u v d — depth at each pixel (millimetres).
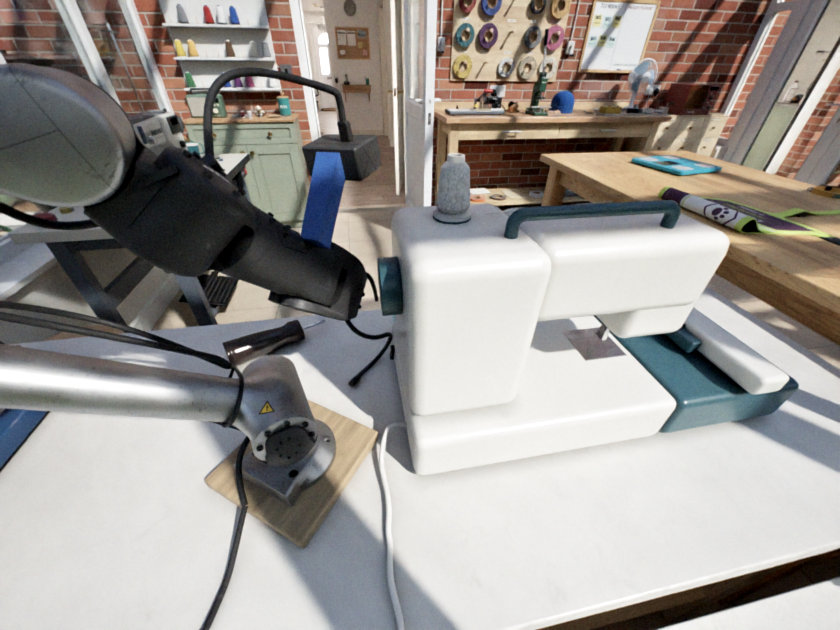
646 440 495
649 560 374
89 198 193
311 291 352
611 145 3443
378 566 367
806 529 401
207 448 475
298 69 2684
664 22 2938
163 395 296
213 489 425
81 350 630
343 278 406
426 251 308
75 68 2445
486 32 2747
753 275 827
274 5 2441
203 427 502
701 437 500
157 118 1543
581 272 337
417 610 338
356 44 6137
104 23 2337
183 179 215
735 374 465
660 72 3175
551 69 2971
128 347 639
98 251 1616
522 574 363
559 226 360
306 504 401
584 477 449
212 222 232
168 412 302
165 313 2051
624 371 488
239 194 243
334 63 6250
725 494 433
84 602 338
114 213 211
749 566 371
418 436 401
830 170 2741
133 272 1614
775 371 445
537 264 307
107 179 192
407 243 330
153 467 452
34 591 344
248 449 457
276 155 2719
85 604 337
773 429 512
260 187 2831
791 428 514
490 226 357
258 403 346
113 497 420
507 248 315
